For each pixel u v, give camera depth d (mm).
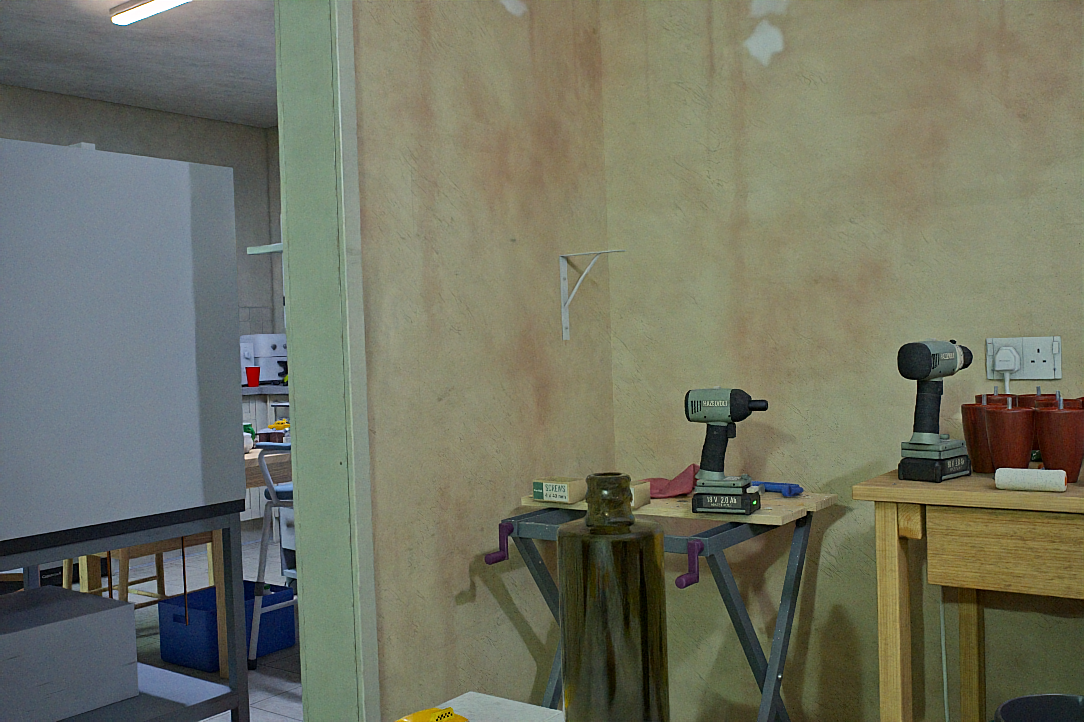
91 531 2435
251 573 5290
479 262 2342
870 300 2361
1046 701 598
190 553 5789
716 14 2558
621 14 2717
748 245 2532
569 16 2644
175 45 4954
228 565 2771
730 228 2558
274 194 6881
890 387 2341
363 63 2065
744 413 1994
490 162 2380
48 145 2360
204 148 6517
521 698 2436
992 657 2231
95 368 2445
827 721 2457
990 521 1649
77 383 2408
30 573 3401
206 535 4083
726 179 2559
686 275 2634
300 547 2103
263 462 3613
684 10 2609
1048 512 1600
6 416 2273
